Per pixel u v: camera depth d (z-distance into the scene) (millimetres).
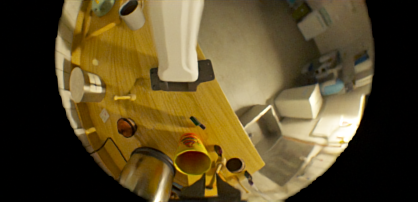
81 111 125
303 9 1892
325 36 1851
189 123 279
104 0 248
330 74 1177
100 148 107
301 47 1955
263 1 2063
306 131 693
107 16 295
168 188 96
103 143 143
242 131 306
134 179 65
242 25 1622
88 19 240
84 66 208
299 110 938
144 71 292
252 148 288
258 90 1336
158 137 236
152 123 247
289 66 1641
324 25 1479
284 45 1770
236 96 1235
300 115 930
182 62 130
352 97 425
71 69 137
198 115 294
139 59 299
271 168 525
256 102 1272
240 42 1502
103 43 267
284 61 1638
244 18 1689
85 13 252
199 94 317
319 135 501
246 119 981
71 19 145
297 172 306
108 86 234
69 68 130
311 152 400
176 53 116
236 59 1397
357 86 427
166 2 70
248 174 217
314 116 738
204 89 326
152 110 262
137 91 266
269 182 367
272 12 2013
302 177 212
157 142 228
